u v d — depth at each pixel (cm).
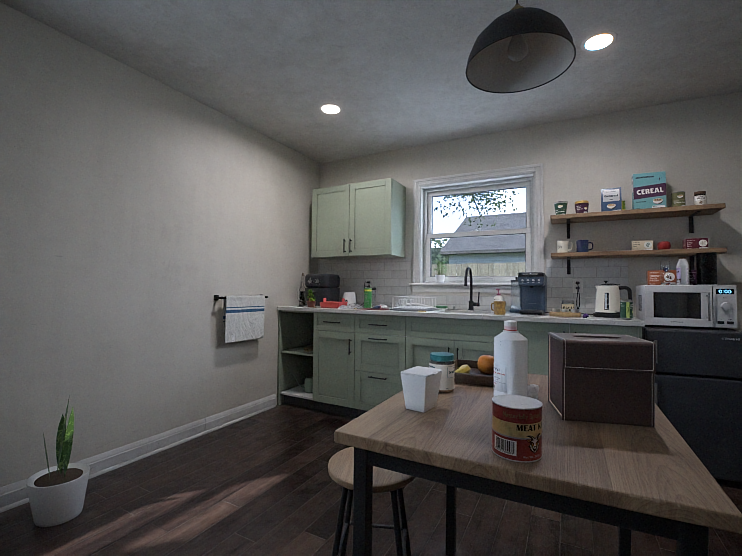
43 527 158.4
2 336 171.7
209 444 251.2
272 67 226.1
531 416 68.3
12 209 175.3
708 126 249.0
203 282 271.9
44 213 186.8
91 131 206.1
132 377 225.8
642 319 235.7
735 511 51.7
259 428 282.1
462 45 203.5
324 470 217.9
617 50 203.9
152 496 186.3
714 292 212.0
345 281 381.0
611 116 276.7
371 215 334.0
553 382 101.1
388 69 227.4
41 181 185.6
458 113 283.7
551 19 94.4
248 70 229.3
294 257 363.9
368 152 368.3
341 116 291.2
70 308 197.0
